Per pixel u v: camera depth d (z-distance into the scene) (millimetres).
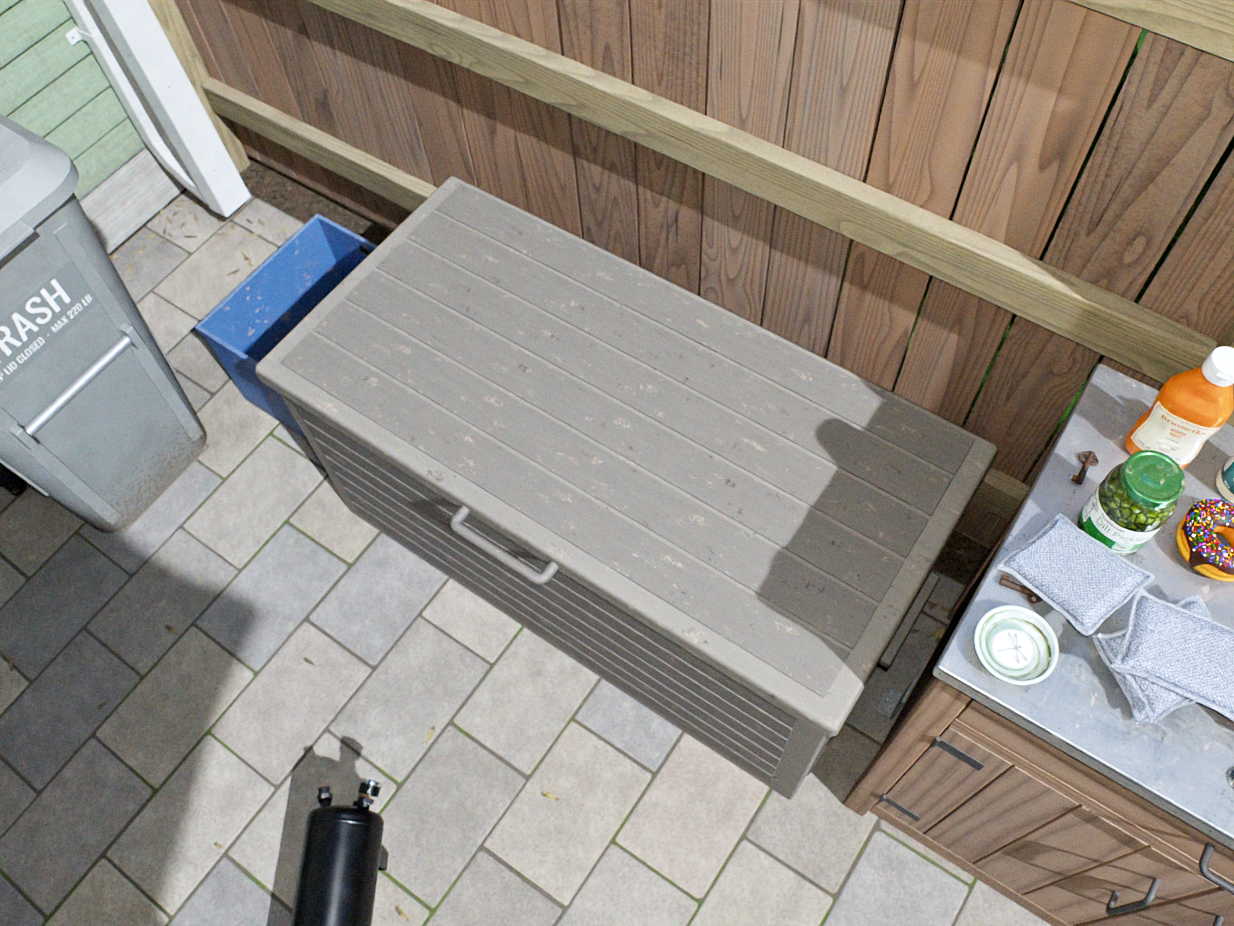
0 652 2110
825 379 1674
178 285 2616
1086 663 1128
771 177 1595
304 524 2237
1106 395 1309
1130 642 1078
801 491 1569
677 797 1905
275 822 1909
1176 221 1263
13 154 1586
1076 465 1258
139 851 1889
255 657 2083
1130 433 1252
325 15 2051
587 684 2025
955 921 1771
